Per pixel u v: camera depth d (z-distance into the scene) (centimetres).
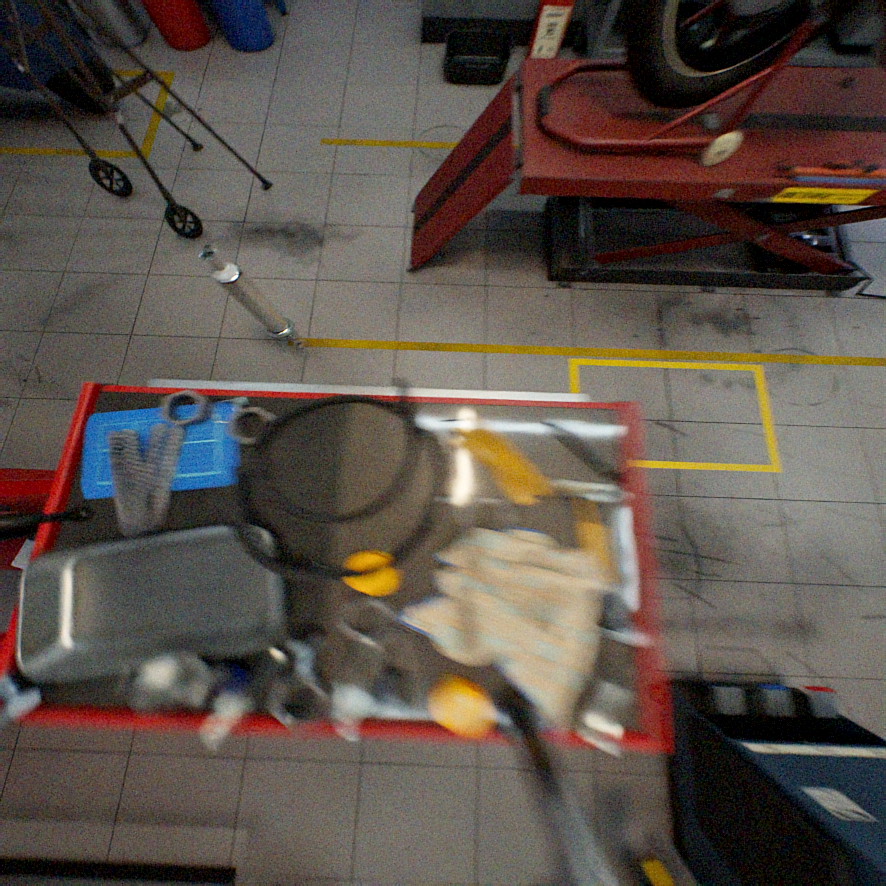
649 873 70.9
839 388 125.9
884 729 101.1
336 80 160.8
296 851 94.0
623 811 96.3
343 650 27.3
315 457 30.9
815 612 108.4
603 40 138.7
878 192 87.3
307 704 26.5
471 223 142.3
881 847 56.9
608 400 124.5
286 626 27.7
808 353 129.1
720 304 133.8
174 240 139.9
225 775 98.0
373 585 27.1
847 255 133.4
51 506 29.0
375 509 28.7
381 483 30.3
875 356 128.9
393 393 35.1
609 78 94.0
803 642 106.4
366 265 137.4
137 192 145.4
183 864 93.3
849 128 90.0
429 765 98.9
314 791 97.2
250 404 32.1
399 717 26.2
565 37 162.3
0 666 26.2
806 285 132.4
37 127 153.6
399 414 31.3
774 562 111.8
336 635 27.5
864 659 105.3
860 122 90.5
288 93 158.8
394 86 160.0
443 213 118.0
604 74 94.3
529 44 159.2
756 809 70.5
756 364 128.0
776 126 90.1
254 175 148.0
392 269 137.1
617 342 129.9
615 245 140.0
